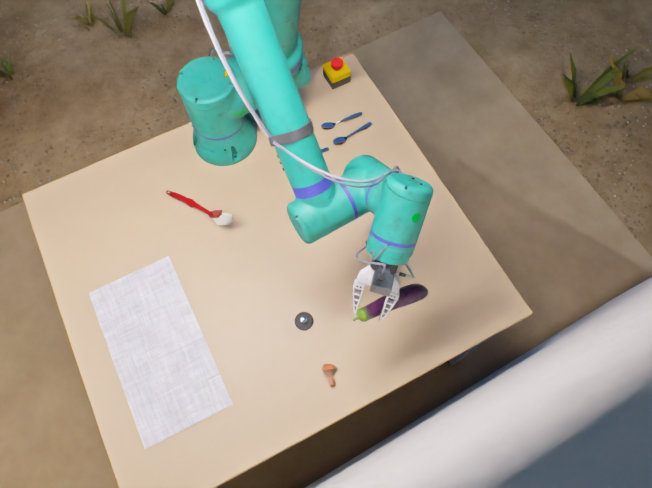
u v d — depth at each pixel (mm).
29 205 1555
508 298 1420
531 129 2573
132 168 1597
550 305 2232
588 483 193
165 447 1291
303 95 1690
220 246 1494
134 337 1395
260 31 908
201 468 1271
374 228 1061
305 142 1013
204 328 1404
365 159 1146
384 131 1632
